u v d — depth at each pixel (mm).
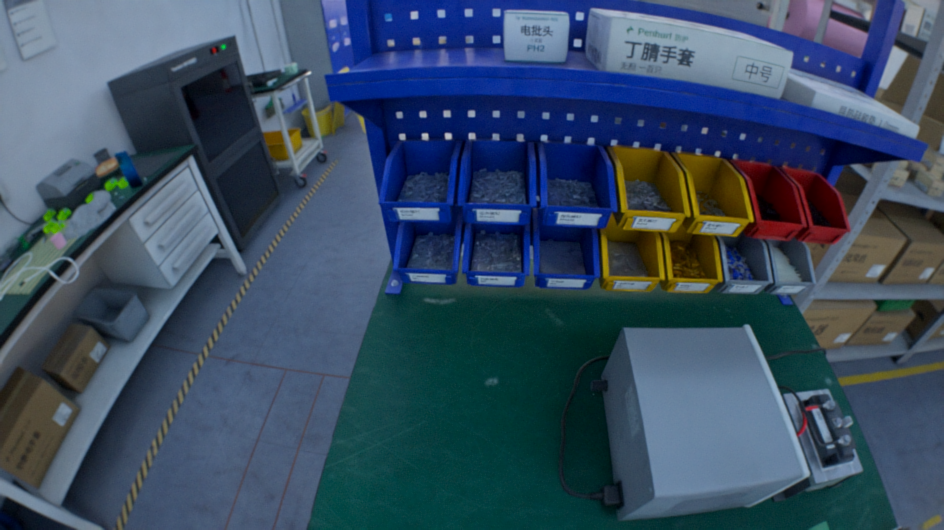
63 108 1114
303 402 1360
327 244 2109
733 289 567
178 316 1684
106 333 1236
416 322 654
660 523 387
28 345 1008
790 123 328
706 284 558
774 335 595
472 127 560
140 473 1049
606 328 633
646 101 342
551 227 663
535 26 366
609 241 658
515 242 652
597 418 509
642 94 338
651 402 379
